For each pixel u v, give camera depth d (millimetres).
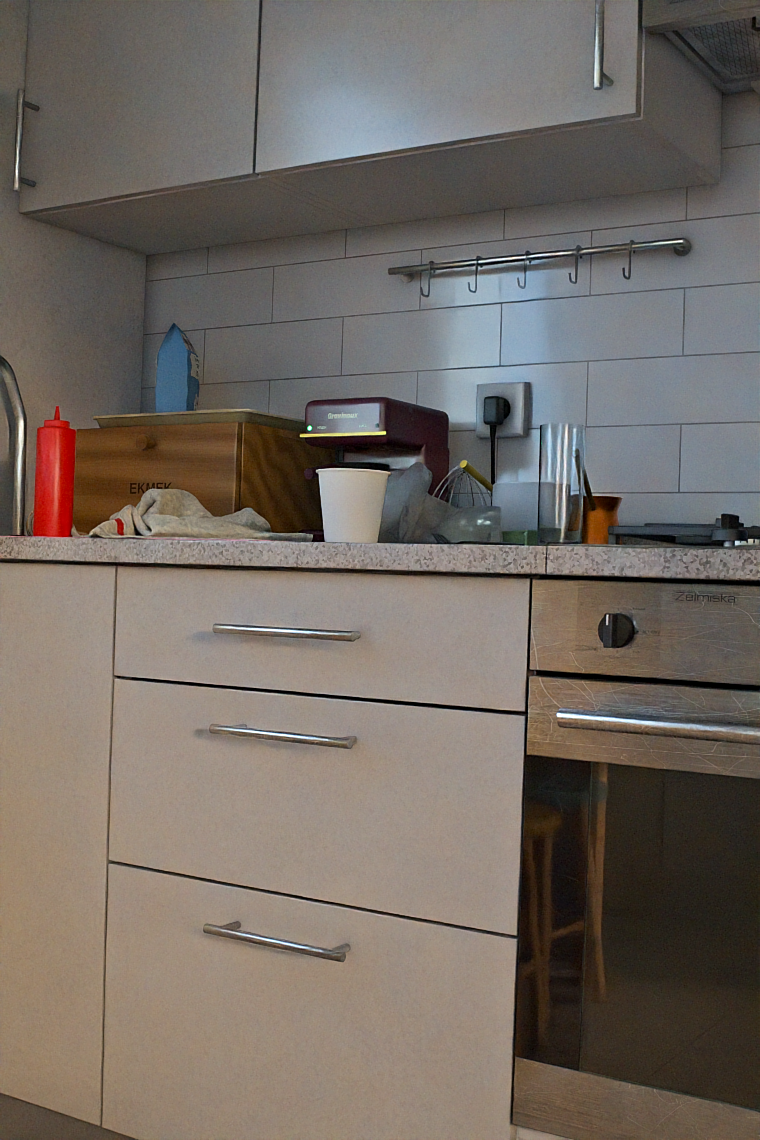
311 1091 1608
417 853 1539
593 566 1402
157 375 2248
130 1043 1760
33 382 2323
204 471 2097
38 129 2256
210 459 2091
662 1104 1373
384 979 1558
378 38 1902
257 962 1654
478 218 2179
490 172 1964
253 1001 1656
